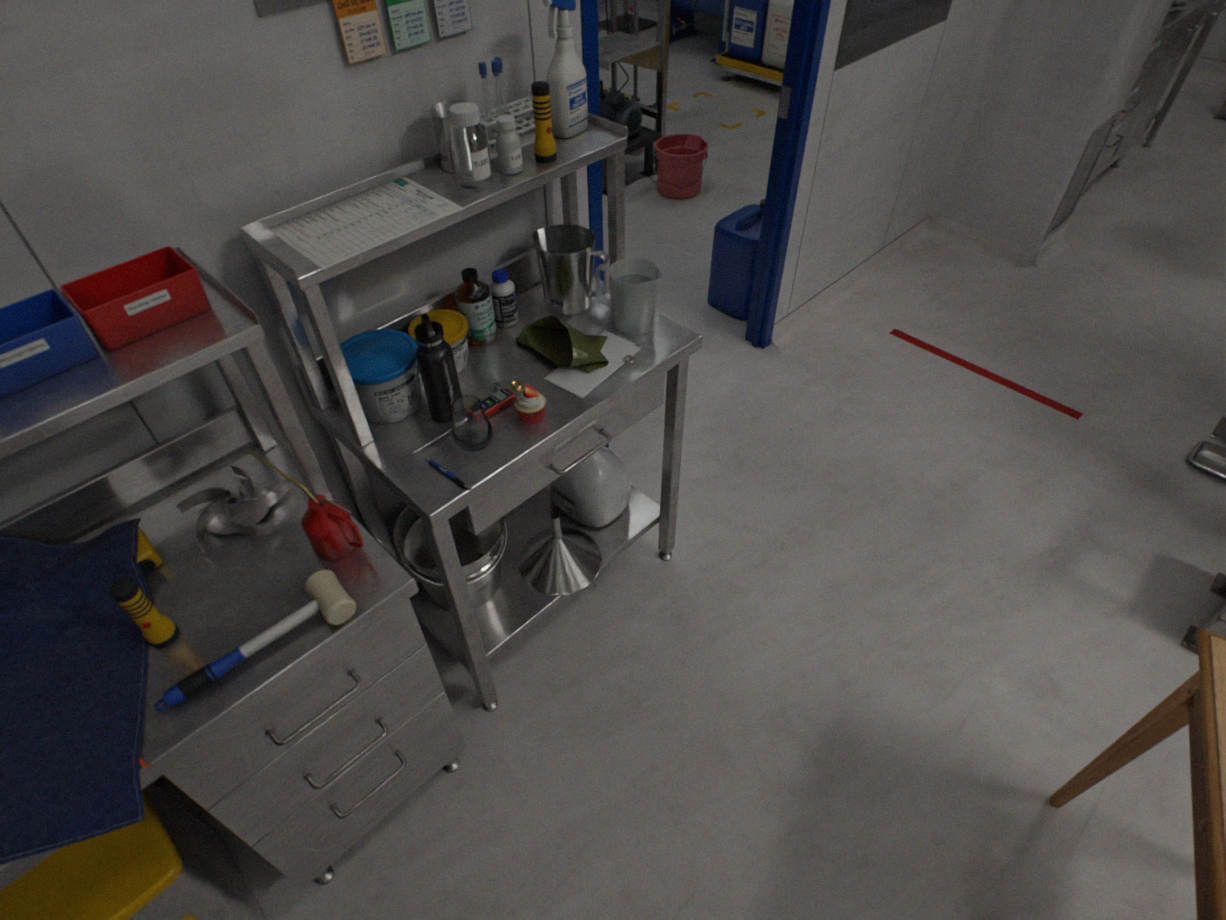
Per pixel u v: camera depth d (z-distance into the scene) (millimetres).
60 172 1111
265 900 1731
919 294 3431
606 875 1752
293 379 1584
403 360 1485
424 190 1419
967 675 2090
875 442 2754
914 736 1971
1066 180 3251
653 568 2373
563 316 1809
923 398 2921
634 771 1922
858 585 2311
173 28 1118
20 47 1008
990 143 3381
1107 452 2691
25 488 1309
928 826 1813
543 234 1774
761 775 1908
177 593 1259
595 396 1596
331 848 1603
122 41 1083
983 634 2180
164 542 1338
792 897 1711
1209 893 1120
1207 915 1107
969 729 1981
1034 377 2996
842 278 3371
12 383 974
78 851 1348
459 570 1579
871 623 2214
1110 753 1608
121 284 1091
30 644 1178
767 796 1871
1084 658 2119
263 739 1250
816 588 2306
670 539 2316
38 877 1319
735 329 3271
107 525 1366
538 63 1614
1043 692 2049
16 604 1184
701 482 2631
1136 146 4494
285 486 1401
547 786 1900
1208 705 1244
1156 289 3416
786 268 2935
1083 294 3401
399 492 1431
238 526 1324
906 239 3684
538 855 1786
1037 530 2447
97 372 1011
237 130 1254
